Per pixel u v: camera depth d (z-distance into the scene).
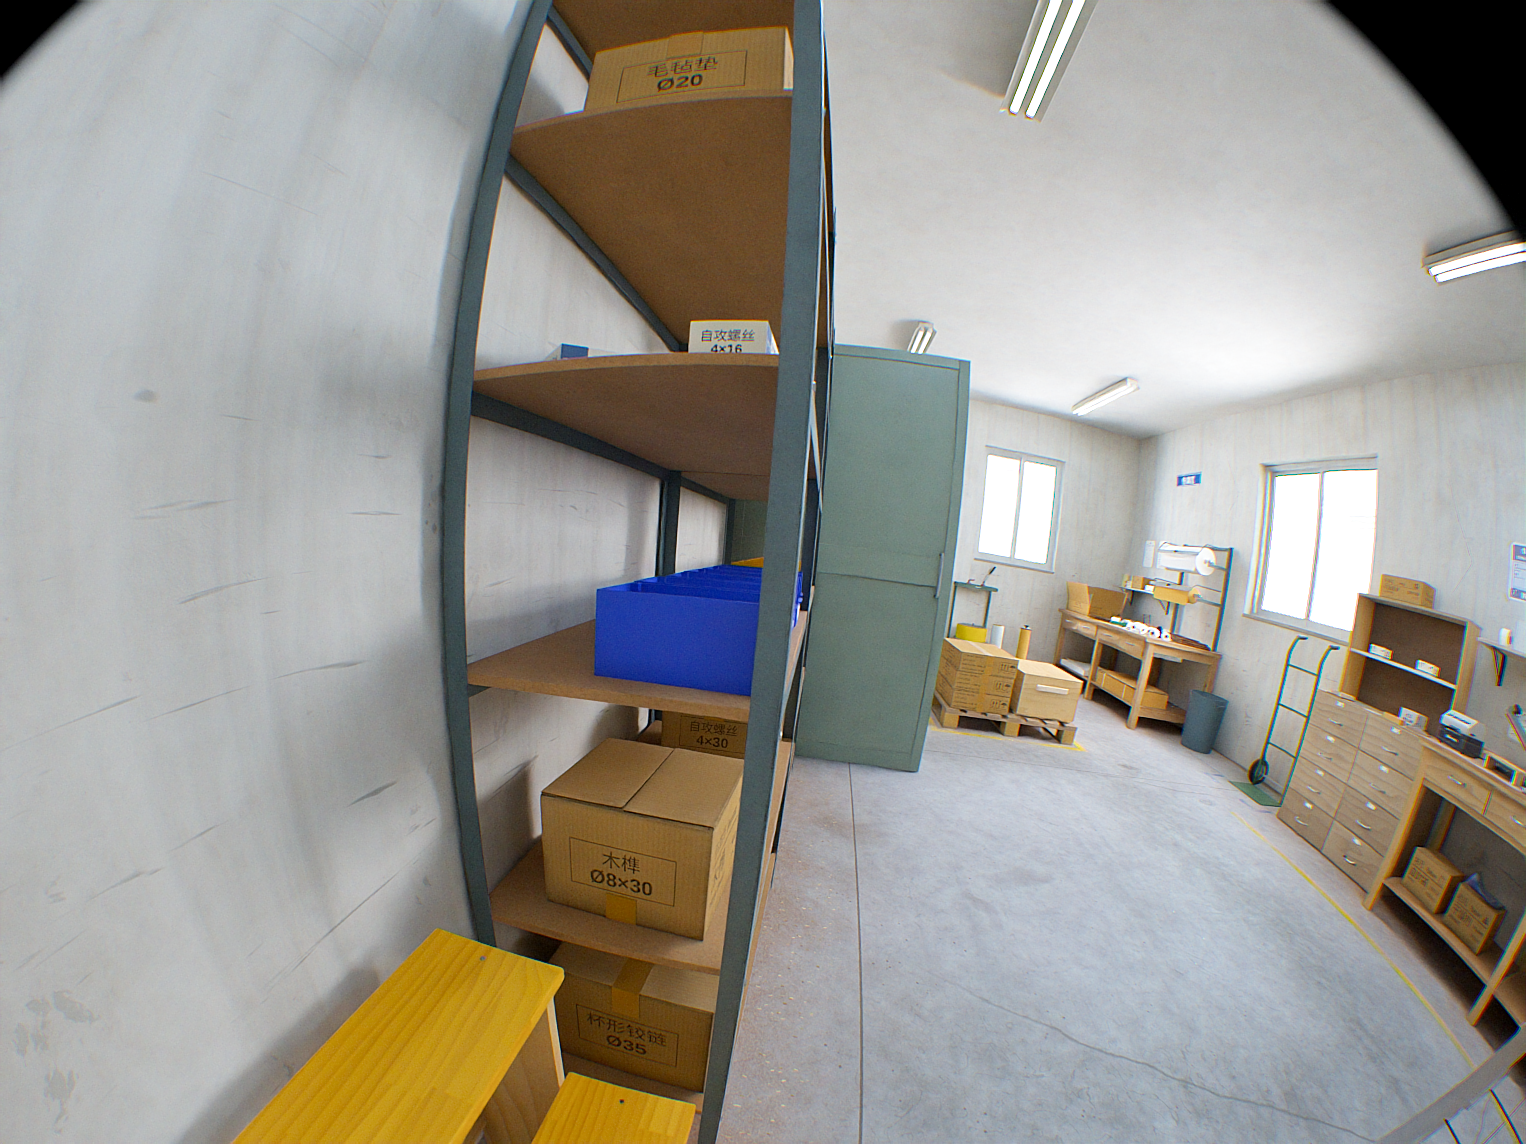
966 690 3.464
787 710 1.613
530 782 0.974
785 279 0.458
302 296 0.329
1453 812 0.983
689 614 0.643
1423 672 1.247
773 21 0.424
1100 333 2.719
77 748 0.225
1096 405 3.991
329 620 0.477
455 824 0.749
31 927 0.172
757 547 2.619
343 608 0.493
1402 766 1.266
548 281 0.711
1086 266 1.990
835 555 2.551
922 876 1.858
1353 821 1.589
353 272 0.372
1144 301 2.079
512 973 0.553
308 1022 0.457
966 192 1.709
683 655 0.659
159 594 0.285
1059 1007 1.207
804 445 0.509
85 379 0.170
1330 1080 0.648
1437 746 0.953
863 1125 0.928
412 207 0.401
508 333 0.657
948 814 2.334
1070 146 1.126
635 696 0.630
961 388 2.176
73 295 0.128
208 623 0.337
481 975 0.542
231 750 0.375
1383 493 1.498
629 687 0.655
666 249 0.811
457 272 0.515
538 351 0.745
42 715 0.195
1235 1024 0.987
